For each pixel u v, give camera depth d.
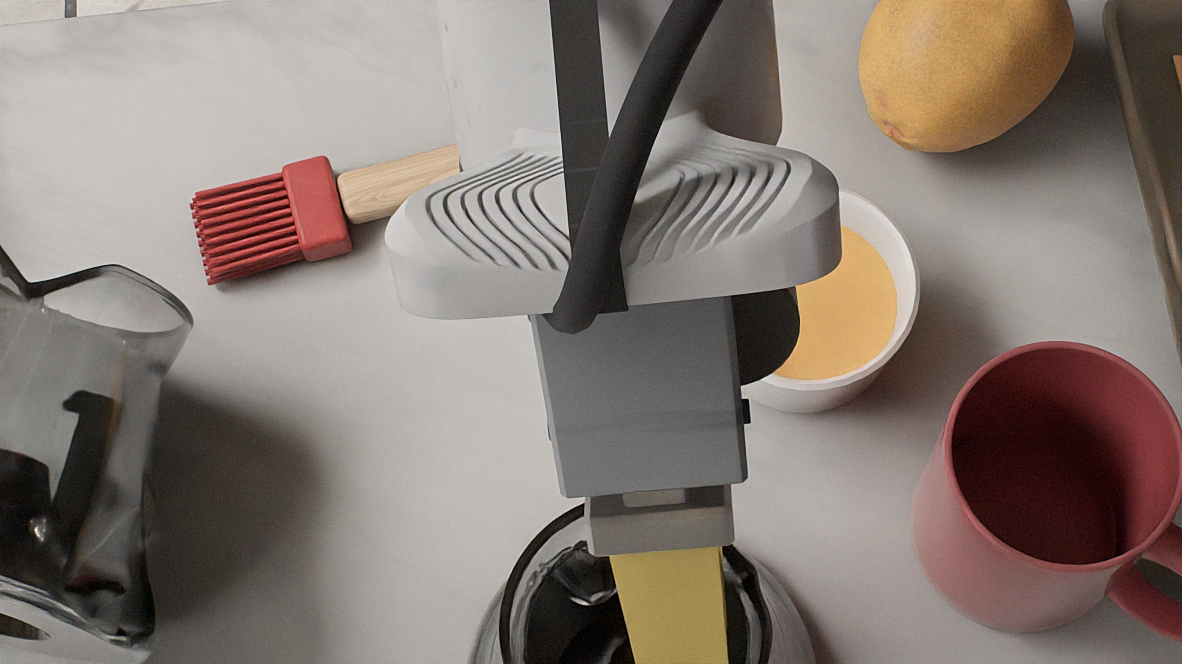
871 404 0.742
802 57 0.798
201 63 0.805
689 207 0.366
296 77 0.801
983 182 0.775
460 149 0.426
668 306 0.408
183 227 0.778
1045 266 0.761
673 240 0.367
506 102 0.398
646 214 0.367
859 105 0.789
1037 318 0.753
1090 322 0.752
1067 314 0.753
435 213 0.373
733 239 0.366
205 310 0.765
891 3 0.740
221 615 0.720
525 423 0.743
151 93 0.801
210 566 0.727
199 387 0.753
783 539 0.724
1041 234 0.766
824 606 0.714
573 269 0.361
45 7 1.836
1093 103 0.786
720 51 0.394
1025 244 0.764
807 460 0.735
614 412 0.425
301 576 0.724
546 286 0.372
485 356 0.754
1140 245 0.763
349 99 0.797
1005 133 0.782
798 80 0.794
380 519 0.731
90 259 0.774
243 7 0.814
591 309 0.365
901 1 0.737
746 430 0.740
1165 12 0.794
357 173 0.768
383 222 0.776
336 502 0.734
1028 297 0.756
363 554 0.727
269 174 0.786
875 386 0.745
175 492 0.738
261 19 0.812
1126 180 0.773
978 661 0.705
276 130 0.793
